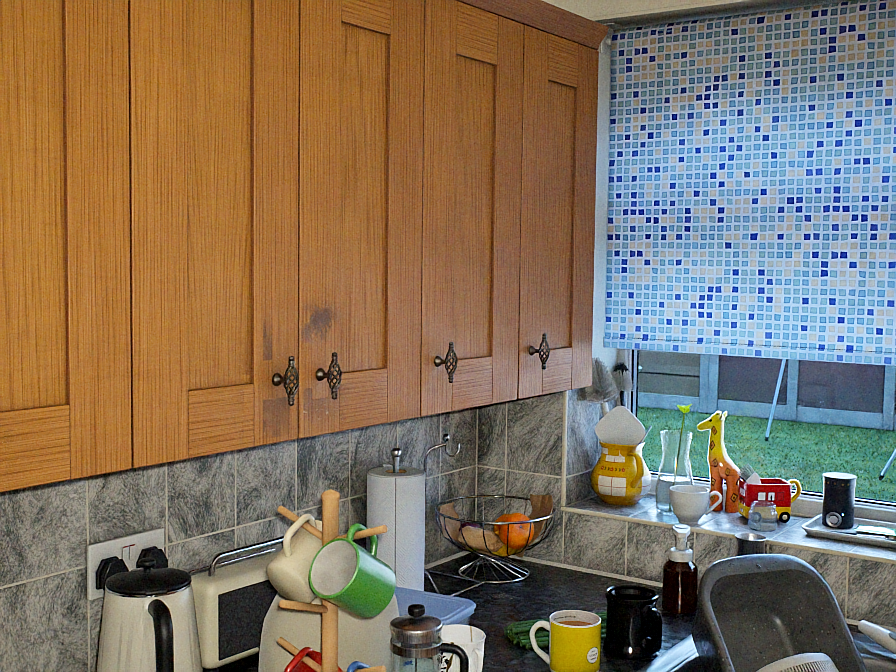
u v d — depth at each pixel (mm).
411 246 1811
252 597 1804
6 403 1227
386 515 2128
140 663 1493
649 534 2302
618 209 2359
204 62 1437
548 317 2205
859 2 2055
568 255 2259
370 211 1731
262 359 1543
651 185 2312
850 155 2073
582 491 2489
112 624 1505
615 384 2464
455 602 1984
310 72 1593
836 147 2087
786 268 2155
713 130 2227
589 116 2288
